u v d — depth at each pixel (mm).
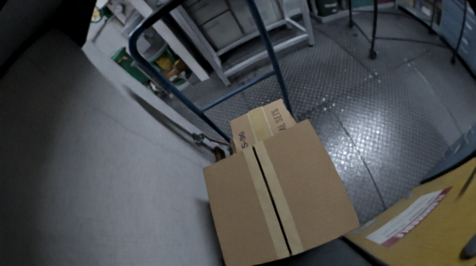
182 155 591
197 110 617
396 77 782
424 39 673
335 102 947
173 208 420
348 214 252
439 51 547
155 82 1512
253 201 347
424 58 660
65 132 204
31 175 108
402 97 723
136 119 435
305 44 1261
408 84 716
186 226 428
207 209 571
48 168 148
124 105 404
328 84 1018
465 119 325
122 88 415
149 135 465
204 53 1078
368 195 660
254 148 414
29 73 114
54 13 128
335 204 272
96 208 216
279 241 287
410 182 549
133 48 342
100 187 246
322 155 323
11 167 67
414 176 545
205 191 621
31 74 120
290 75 1186
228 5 1165
